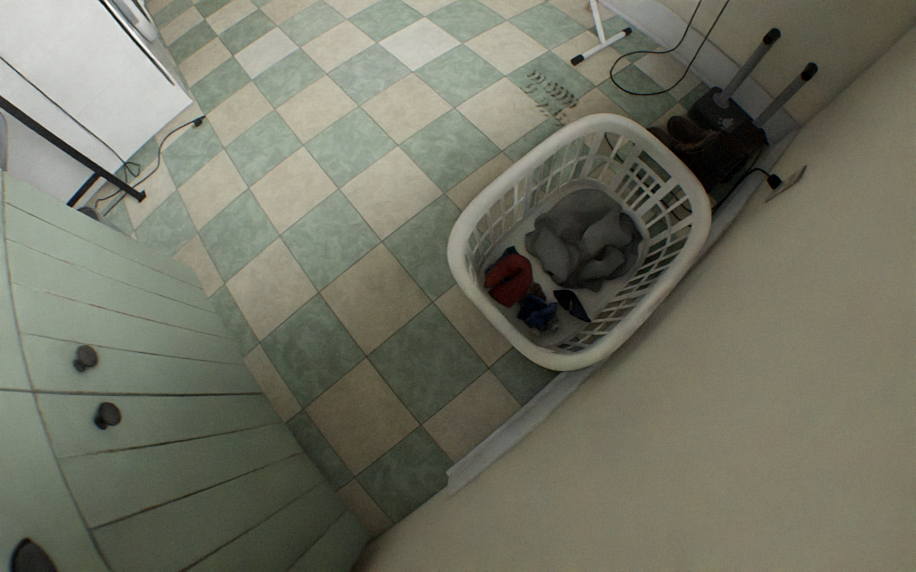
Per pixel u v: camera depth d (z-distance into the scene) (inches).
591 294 39.55
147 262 28.20
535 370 37.97
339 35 50.20
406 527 30.28
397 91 46.85
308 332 39.22
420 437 36.49
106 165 42.61
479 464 30.98
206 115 47.26
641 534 9.21
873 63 24.92
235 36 51.64
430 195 42.87
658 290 29.04
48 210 17.68
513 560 13.17
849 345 7.74
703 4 39.14
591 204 39.98
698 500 8.57
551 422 28.57
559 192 42.17
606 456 15.91
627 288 36.52
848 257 10.73
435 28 49.97
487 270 37.19
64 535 8.20
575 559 10.44
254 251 41.62
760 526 6.03
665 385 17.47
